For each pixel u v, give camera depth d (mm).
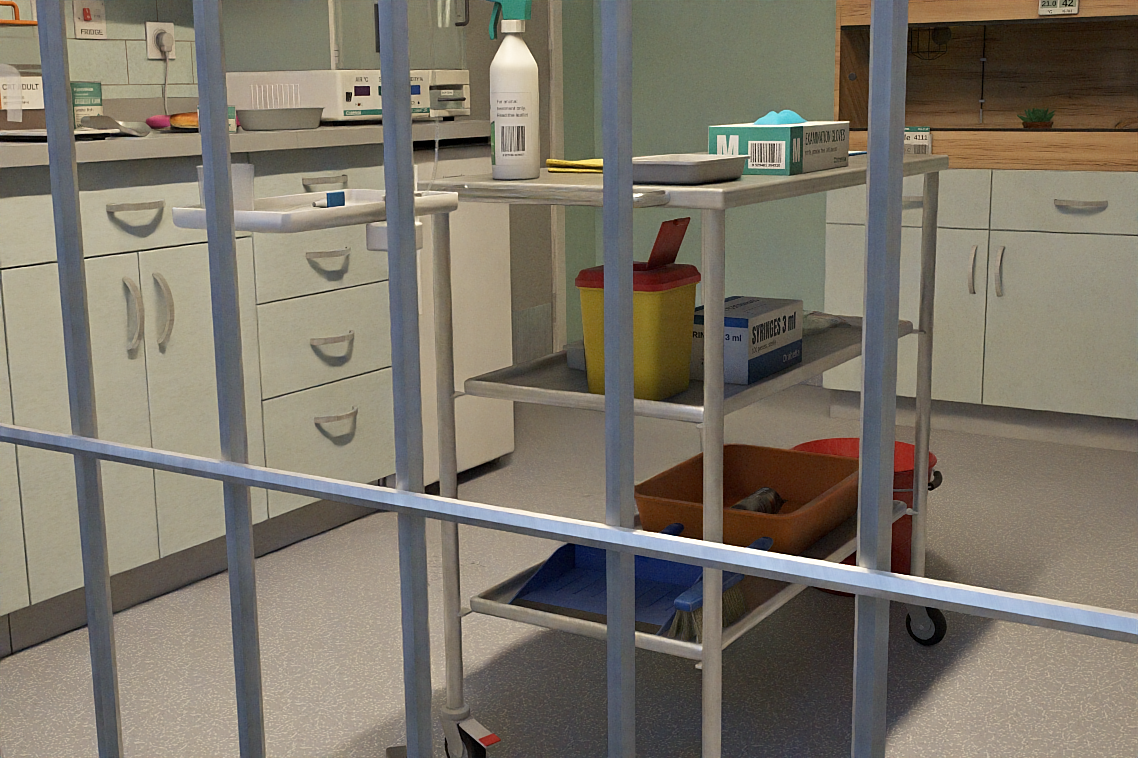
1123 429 3909
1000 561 3034
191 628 2727
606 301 347
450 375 2025
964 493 3537
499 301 3708
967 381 4048
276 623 2745
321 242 3118
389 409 3369
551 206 4916
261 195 2952
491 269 3665
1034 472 3715
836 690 2404
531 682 2456
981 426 4116
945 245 4014
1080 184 3795
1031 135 3859
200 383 2858
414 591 396
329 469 3209
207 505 2905
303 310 3090
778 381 2018
